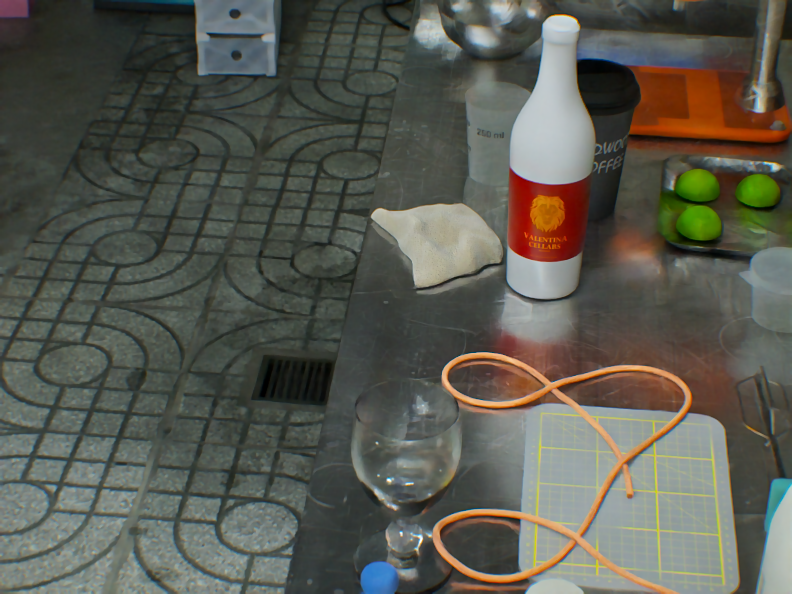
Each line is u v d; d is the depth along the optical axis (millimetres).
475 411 1572
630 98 1787
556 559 1395
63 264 3392
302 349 3161
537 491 1474
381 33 4327
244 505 2789
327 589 1371
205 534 2728
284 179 3693
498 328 1686
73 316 3239
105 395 3032
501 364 1635
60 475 2844
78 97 4001
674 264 1791
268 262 3411
